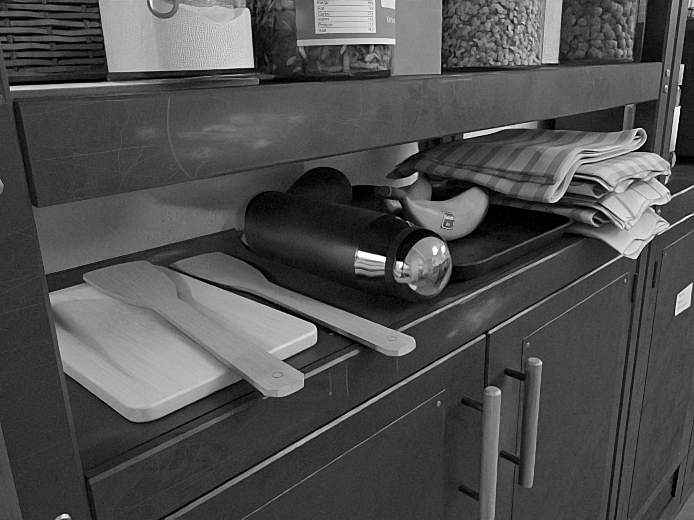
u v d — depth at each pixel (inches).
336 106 14.69
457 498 23.07
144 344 16.76
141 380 14.83
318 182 29.12
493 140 32.93
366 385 17.66
